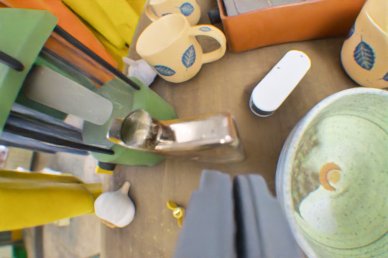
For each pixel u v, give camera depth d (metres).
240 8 0.192
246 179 0.051
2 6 0.163
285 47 0.192
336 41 0.159
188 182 0.193
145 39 0.214
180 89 0.247
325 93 0.152
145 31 0.207
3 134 0.174
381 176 0.084
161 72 0.213
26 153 2.258
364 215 0.083
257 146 0.172
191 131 0.074
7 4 0.158
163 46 0.246
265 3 0.176
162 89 0.264
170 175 0.207
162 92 0.262
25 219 0.163
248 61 0.211
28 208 0.172
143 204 0.210
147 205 0.207
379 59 0.088
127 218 0.180
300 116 0.160
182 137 0.075
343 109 0.096
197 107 0.223
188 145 0.073
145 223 0.199
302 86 0.168
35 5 0.190
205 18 0.282
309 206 0.111
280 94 0.147
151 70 0.254
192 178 0.193
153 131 0.072
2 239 1.629
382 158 0.085
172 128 0.079
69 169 1.658
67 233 1.362
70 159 1.708
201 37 0.267
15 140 0.200
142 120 0.071
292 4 0.132
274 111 0.160
